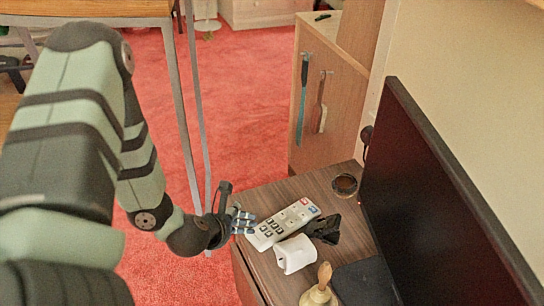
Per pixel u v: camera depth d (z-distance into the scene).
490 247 0.437
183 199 1.611
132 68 0.396
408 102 0.625
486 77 0.673
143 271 1.324
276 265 0.821
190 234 0.525
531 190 0.658
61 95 0.297
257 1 2.915
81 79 0.313
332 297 0.764
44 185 0.244
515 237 0.720
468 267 0.485
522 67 0.602
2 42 2.289
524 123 0.632
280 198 0.969
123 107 0.370
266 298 0.937
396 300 0.753
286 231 0.870
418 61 0.815
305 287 0.792
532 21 0.560
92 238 0.259
